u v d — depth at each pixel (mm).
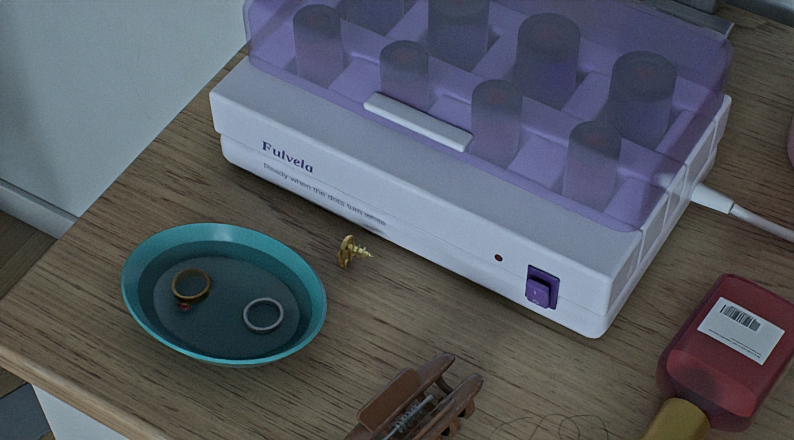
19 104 1520
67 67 1402
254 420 657
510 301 702
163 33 1261
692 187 719
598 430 650
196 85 1293
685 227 732
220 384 671
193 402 664
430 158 684
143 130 1409
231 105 714
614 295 652
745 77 807
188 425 656
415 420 651
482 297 704
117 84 1372
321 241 730
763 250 720
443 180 675
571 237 649
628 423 652
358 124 701
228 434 652
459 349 682
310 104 711
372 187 691
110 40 1319
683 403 626
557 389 666
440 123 663
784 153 766
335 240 730
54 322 697
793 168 759
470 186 672
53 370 678
